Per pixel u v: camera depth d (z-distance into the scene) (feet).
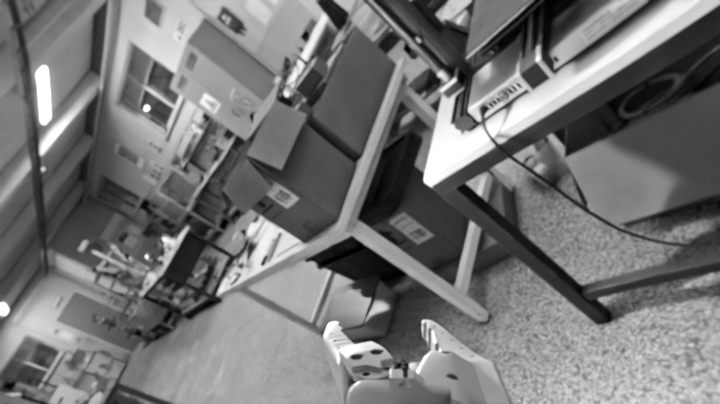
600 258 4.274
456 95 2.854
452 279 5.901
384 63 4.890
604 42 2.132
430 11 2.689
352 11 7.894
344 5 14.707
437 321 5.844
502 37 2.756
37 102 17.493
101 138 26.556
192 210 29.173
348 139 4.324
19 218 23.501
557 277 3.510
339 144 4.337
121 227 35.461
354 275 7.686
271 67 17.937
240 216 26.040
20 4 13.488
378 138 4.449
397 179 4.974
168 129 23.430
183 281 17.533
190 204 27.898
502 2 2.591
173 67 19.595
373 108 4.627
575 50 2.190
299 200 3.918
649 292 3.719
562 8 2.325
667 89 4.098
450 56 2.768
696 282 3.485
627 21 2.086
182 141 24.304
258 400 9.616
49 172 23.435
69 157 25.608
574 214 4.822
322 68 4.432
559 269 3.542
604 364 3.728
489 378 0.562
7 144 17.464
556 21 2.306
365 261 6.934
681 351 3.322
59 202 30.616
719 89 3.005
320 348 8.347
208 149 23.976
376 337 6.889
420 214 5.215
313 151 4.063
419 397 0.520
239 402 10.532
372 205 5.200
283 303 11.515
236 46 17.354
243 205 4.109
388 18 2.594
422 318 6.147
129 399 14.063
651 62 2.004
